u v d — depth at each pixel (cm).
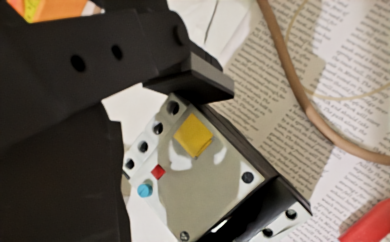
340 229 14.9
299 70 15.0
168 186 9.7
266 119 16.0
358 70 13.9
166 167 9.6
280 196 11.1
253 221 11.8
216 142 8.7
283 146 15.7
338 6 14.0
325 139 14.8
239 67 16.4
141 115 19.8
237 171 8.5
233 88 10.0
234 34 16.4
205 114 9.6
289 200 11.0
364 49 13.7
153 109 19.3
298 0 14.7
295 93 14.8
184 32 6.5
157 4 6.5
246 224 11.9
